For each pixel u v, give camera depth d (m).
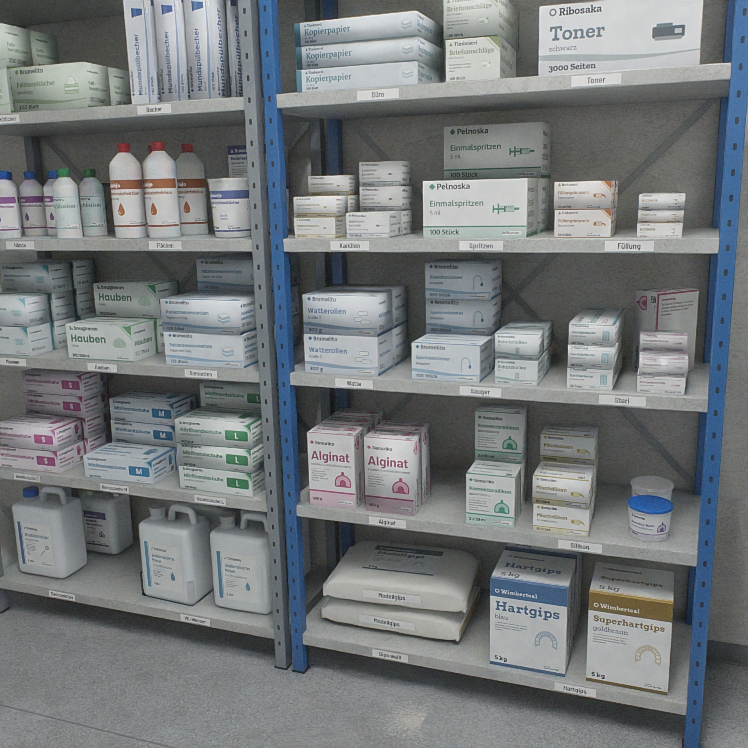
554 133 2.120
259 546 2.285
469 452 2.395
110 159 2.602
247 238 2.051
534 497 1.938
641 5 1.631
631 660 1.941
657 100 1.967
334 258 2.362
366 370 2.016
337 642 2.200
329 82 1.889
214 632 2.480
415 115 2.216
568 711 2.069
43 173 2.704
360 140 2.304
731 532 2.184
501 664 2.063
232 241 2.045
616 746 1.936
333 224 1.961
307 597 2.435
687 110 2.001
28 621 2.571
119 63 2.516
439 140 2.227
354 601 2.251
